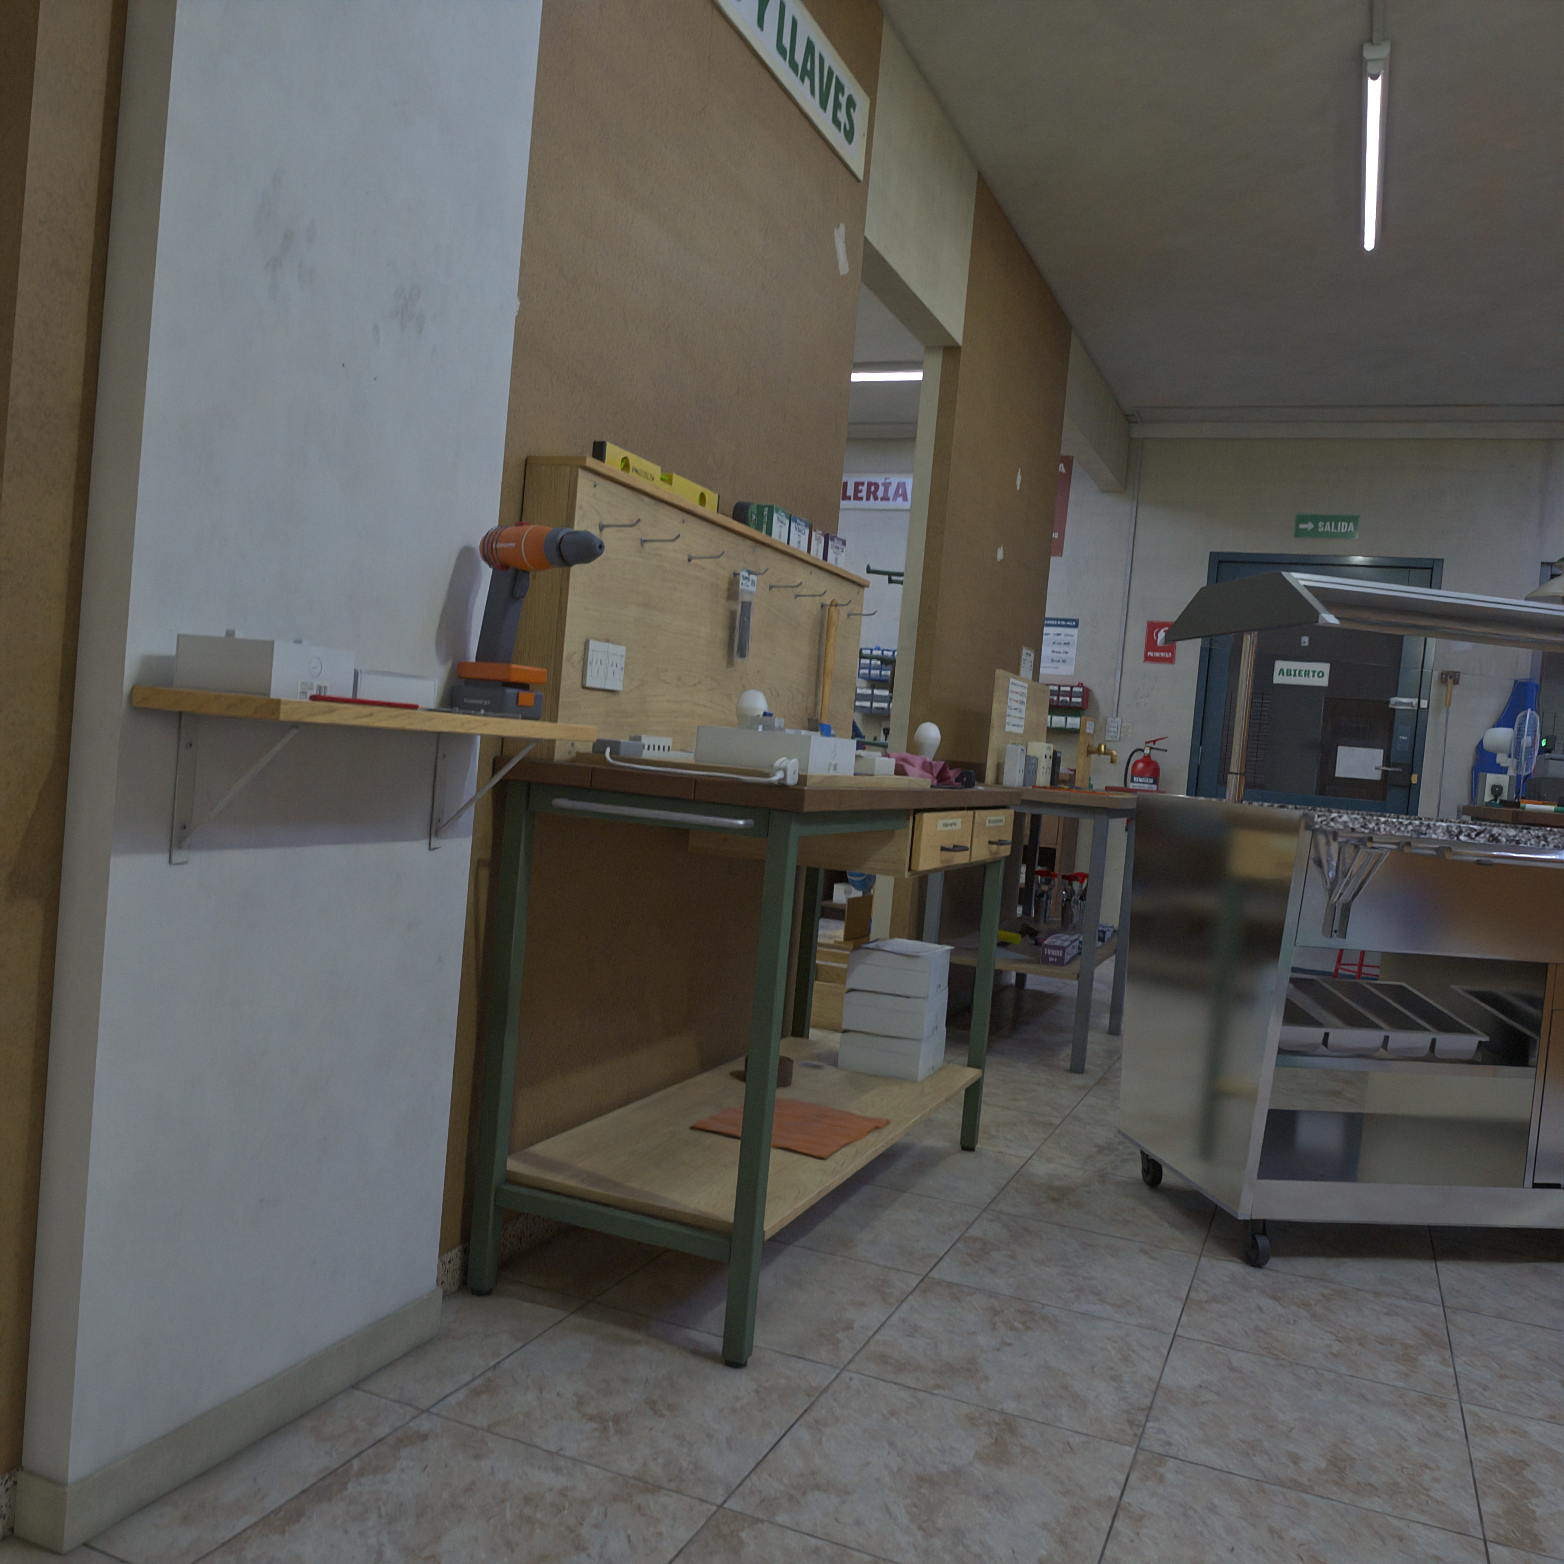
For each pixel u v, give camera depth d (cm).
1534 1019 274.4
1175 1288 250.5
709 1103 273.3
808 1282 238.2
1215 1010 278.4
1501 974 284.9
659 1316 218.8
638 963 269.9
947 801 267.5
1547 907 263.9
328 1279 181.9
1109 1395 204.9
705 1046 302.7
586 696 222.8
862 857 257.8
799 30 294.5
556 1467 171.4
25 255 135.4
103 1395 148.9
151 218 141.6
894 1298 234.6
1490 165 394.1
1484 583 662.6
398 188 174.2
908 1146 326.7
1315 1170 273.2
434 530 187.6
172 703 141.5
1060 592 740.3
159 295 142.1
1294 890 254.8
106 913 143.5
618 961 262.3
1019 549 525.3
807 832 207.6
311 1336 179.7
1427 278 484.5
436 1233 203.6
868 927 530.3
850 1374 204.4
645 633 239.0
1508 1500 183.5
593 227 229.8
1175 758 717.2
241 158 150.3
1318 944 257.3
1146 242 475.8
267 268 155.4
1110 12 333.1
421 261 179.7
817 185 314.5
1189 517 715.0
